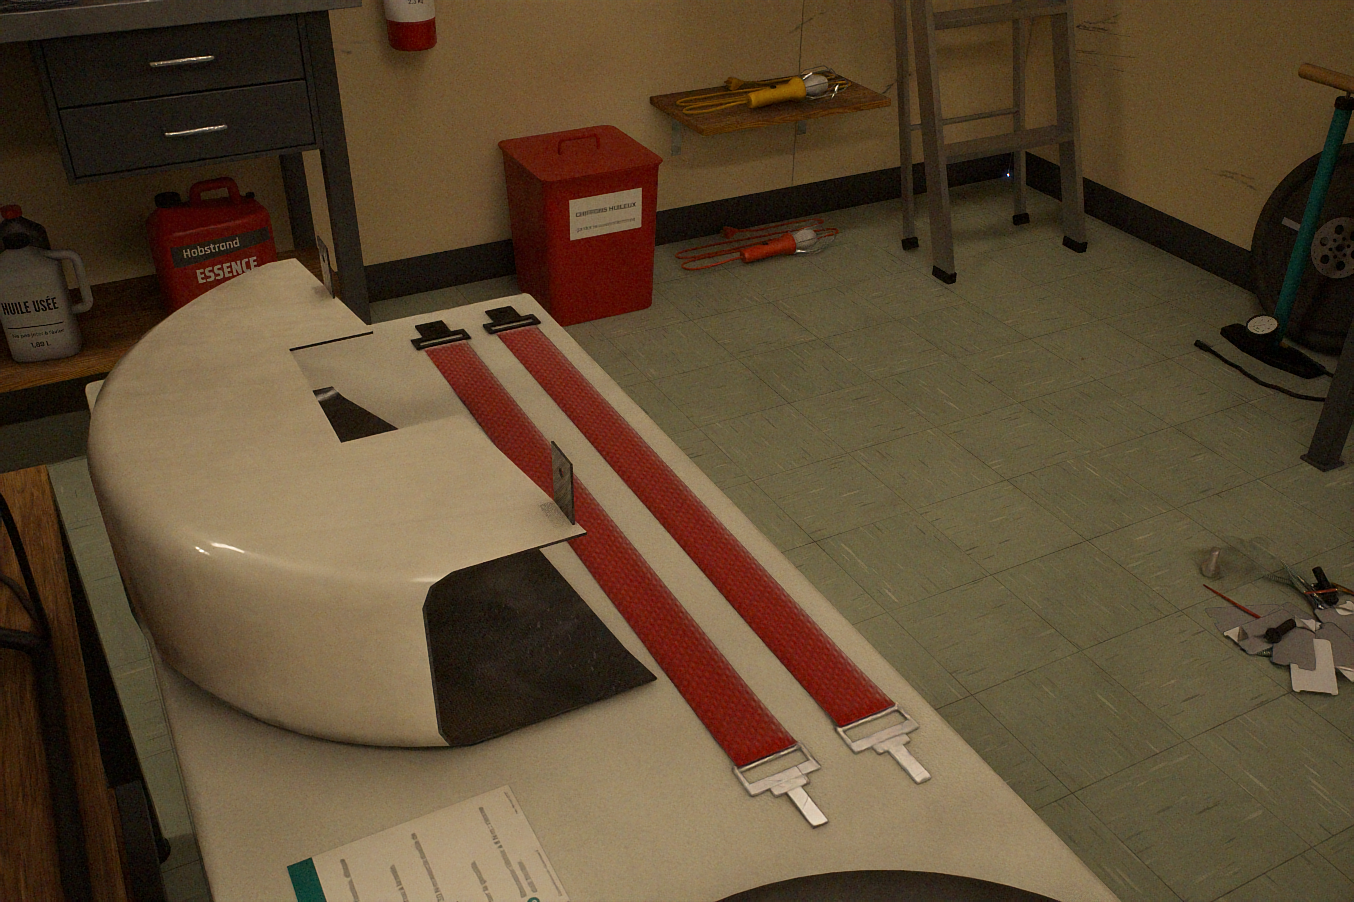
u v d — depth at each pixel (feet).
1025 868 2.586
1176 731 6.282
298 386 3.196
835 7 11.061
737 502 7.944
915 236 11.635
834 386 9.223
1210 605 7.125
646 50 10.404
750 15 10.702
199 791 2.737
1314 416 8.927
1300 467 8.358
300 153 9.129
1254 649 6.759
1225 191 10.676
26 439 8.489
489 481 2.842
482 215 10.435
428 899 2.503
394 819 2.677
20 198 8.712
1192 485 8.162
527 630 3.181
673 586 3.358
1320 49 9.581
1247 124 10.320
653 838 2.641
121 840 4.987
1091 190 12.019
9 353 8.008
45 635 3.509
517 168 9.701
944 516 7.838
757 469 8.269
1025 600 7.146
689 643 3.157
